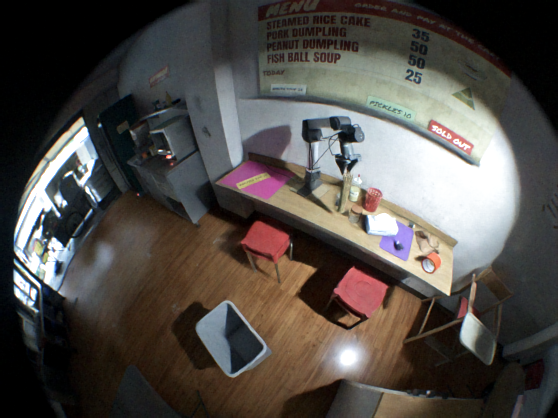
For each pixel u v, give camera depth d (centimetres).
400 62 34.7
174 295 156.9
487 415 41.4
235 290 162.7
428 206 91.6
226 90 79.7
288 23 30.2
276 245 130.3
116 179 217.0
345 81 57.1
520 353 82.2
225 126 102.7
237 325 139.6
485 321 119.2
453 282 119.7
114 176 208.5
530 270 55.6
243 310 154.1
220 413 108.4
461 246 93.8
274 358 135.6
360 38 30.9
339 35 32.8
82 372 84.2
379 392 62.9
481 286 100.8
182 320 145.7
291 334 145.7
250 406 114.5
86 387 75.2
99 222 216.3
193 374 122.9
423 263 88.1
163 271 169.1
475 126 37.9
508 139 28.0
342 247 171.6
